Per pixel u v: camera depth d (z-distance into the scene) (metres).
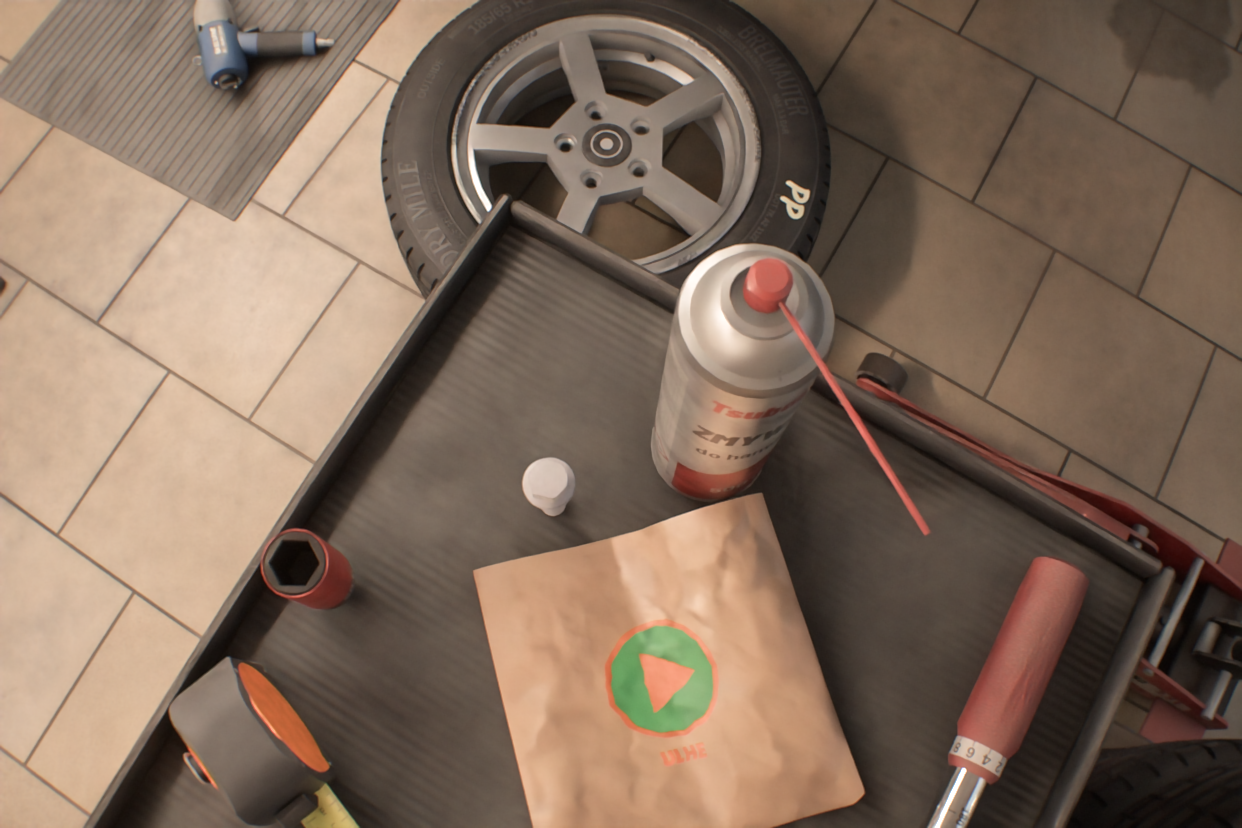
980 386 1.537
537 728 0.549
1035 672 0.543
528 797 0.543
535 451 0.599
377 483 0.590
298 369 1.497
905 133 1.648
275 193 1.571
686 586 0.560
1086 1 1.744
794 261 0.423
